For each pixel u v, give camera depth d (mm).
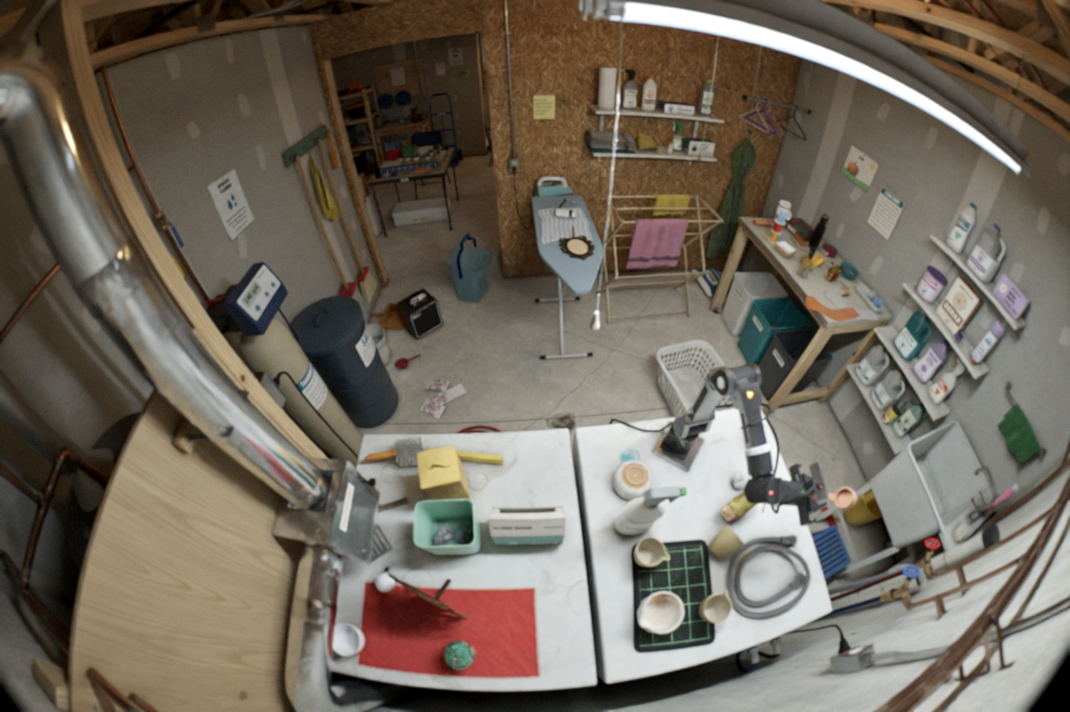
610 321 2863
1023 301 566
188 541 373
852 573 1269
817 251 1998
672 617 671
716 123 2321
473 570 816
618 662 623
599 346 2678
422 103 5151
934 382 1195
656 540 786
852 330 1588
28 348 365
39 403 386
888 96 1222
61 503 382
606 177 2662
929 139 1032
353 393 1952
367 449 1078
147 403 363
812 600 632
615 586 769
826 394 2074
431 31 1856
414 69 4728
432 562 830
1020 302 583
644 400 2316
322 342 1679
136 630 196
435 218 4144
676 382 2397
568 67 2077
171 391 342
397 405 2356
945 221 1058
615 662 624
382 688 647
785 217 2103
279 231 1718
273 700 381
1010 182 582
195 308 482
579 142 2462
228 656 343
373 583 776
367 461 1047
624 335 2748
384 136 5006
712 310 2901
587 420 2234
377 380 2062
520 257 3165
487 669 625
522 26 1874
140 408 789
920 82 249
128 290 261
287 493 579
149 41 565
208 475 463
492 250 3662
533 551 852
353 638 654
